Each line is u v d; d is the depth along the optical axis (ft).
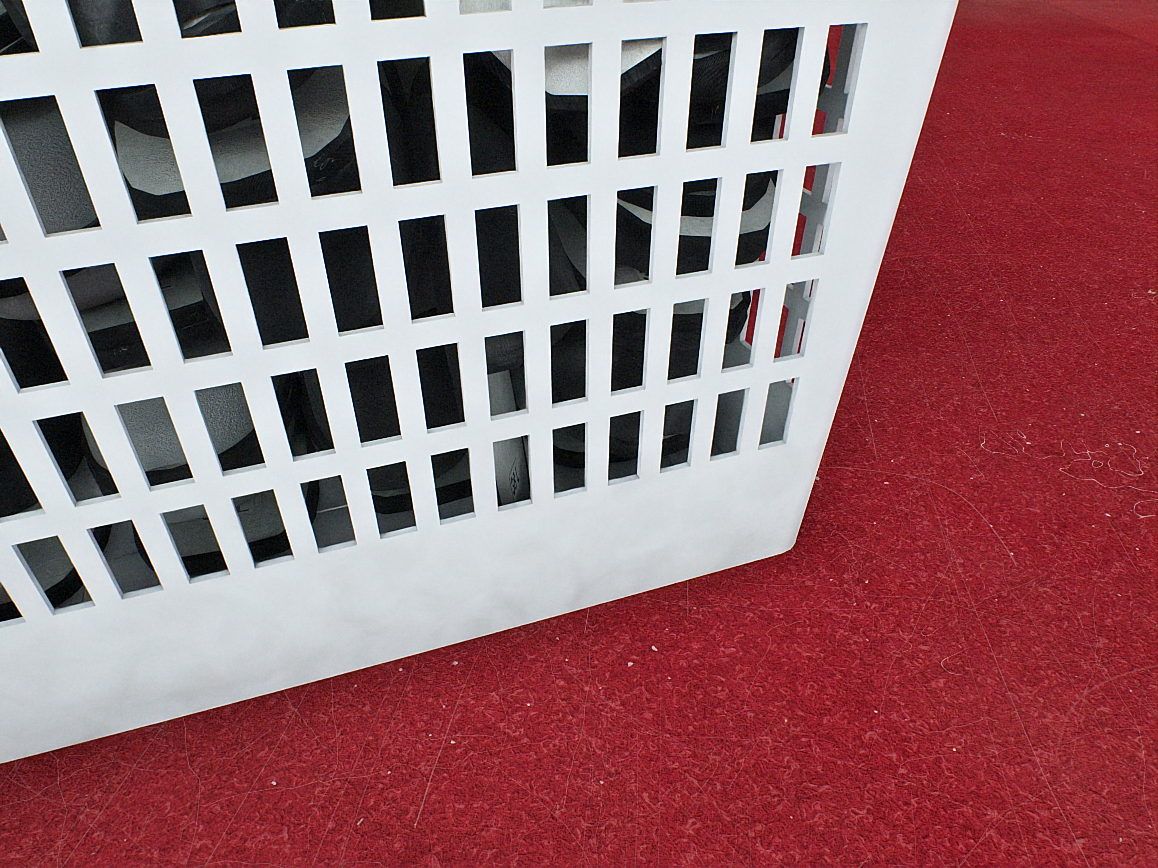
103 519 1.097
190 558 1.627
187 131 0.857
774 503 1.565
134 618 1.213
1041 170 3.769
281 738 1.331
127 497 1.090
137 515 1.111
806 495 1.594
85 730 1.313
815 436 1.491
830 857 1.147
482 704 1.381
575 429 1.715
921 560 1.642
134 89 0.836
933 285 2.727
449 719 1.357
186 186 0.889
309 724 1.353
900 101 1.132
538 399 1.227
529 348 1.168
